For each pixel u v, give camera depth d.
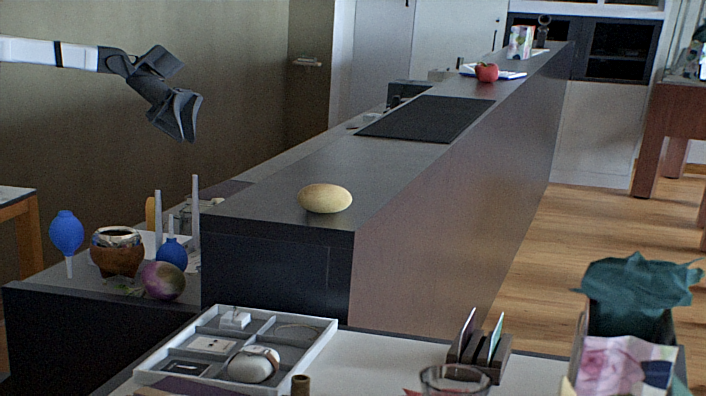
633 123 5.758
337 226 1.442
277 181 1.700
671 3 5.432
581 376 0.986
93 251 1.652
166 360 1.303
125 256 1.648
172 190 4.512
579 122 5.830
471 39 5.772
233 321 1.410
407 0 5.732
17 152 3.306
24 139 3.330
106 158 3.876
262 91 5.377
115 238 1.637
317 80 5.668
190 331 1.383
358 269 1.493
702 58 5.433
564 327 3.633
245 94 5.147
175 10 4.211
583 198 5.651
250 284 1.507
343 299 1.478
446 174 2.119
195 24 4.421
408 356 1.371
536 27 5.948
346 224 1.456
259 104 5.371
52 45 1.956
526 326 3.622
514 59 3.961
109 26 3.720
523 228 4.602
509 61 3.876
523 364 1.366
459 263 2.627
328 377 1.289
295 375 1.166
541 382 1.311
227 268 1.504
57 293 1.608
